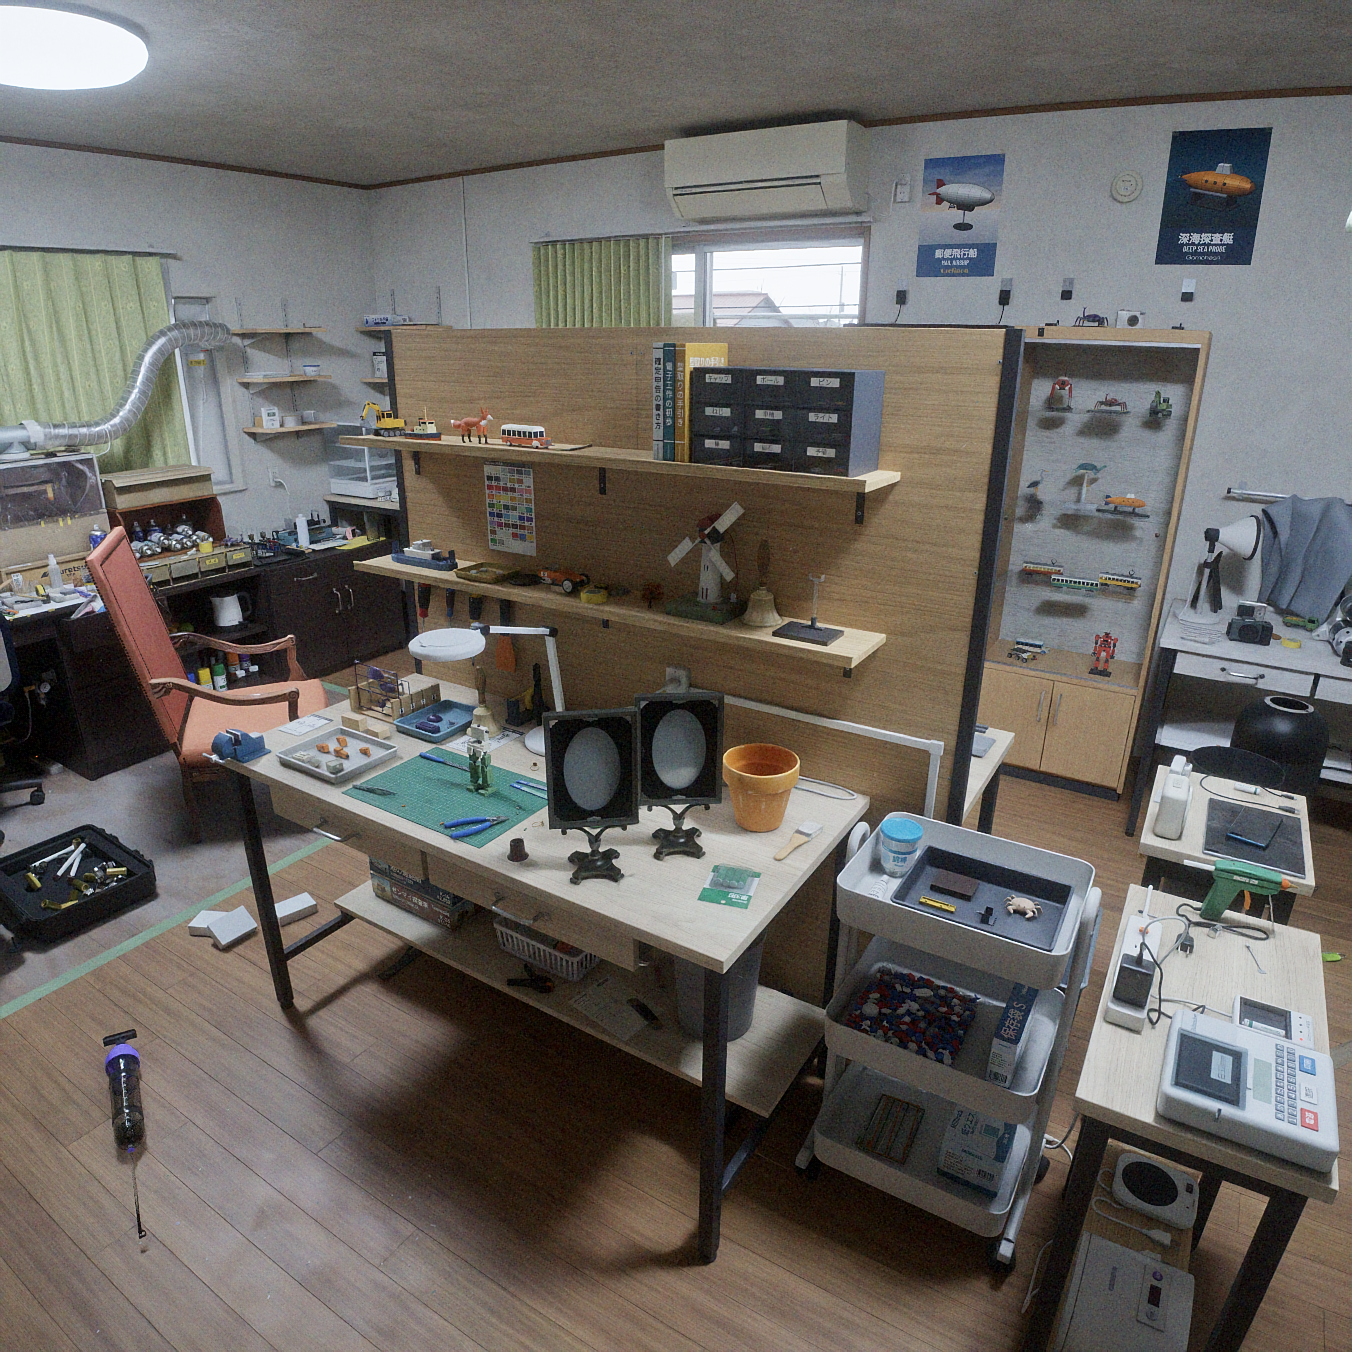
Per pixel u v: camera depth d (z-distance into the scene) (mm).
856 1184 1739
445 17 2218
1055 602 3441
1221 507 3053
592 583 1980
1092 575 3337
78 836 2791
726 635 1639
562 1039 2113
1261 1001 1202
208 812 3106
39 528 3252
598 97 3003
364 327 4717
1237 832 1605
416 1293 1512
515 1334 1450
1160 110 2784
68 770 3389
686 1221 1661
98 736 3281
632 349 1753
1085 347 3113
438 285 4616
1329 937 2466
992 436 1446
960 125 3115
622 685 2031
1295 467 2896
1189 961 1287
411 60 2567
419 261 4635
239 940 2438
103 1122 1832
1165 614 3257
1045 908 1506
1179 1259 1393
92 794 3211
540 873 1506
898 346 1481
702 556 1734
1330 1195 918
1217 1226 1626
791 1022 1897
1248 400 2911
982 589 1530
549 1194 1712
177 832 2973
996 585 3359
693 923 1380
